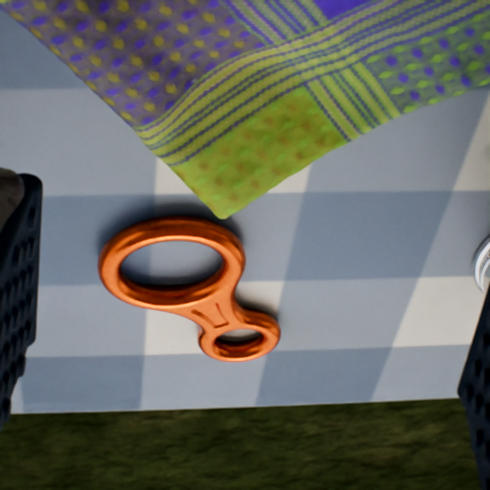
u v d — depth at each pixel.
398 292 0.542
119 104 0.397
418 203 0.488
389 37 0.390
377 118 0.422
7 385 0.134
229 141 0.419
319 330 0.563
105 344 0.556
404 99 0.416
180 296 0.515
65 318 0.534
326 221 0.492
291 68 0.402
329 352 0.581
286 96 0.411
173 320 0.544
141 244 0.475
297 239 0.501
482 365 0.146
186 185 0.436
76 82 0.412
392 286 0.538
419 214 0.494
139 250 0.497
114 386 0.589
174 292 0.515
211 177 0.428
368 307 0.550
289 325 0.557
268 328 0.541
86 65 0.381
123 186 0.461
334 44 0.390
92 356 0.564
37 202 0.140
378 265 0.523
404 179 0.474
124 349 0.561
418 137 0.453
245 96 0.409
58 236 0.484
